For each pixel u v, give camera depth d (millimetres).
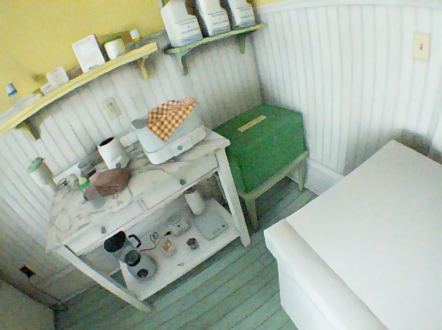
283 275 690
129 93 1127
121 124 1175
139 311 1228
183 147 940
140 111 1207
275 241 514
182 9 905
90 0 792
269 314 1047
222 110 1514
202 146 967
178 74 1235
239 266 1356
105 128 1132
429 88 604
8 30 625
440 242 333
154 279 1210
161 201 928
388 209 466
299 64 1183
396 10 550
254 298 1151
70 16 777
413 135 773
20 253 1055
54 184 875
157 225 1590
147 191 831
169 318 1158
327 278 397
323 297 368
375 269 368
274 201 1724
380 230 433
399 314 272
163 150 913
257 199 1794
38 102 730
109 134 1159
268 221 1586
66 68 884
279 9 1037
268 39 1267
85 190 750
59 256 1241
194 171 950
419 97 665
